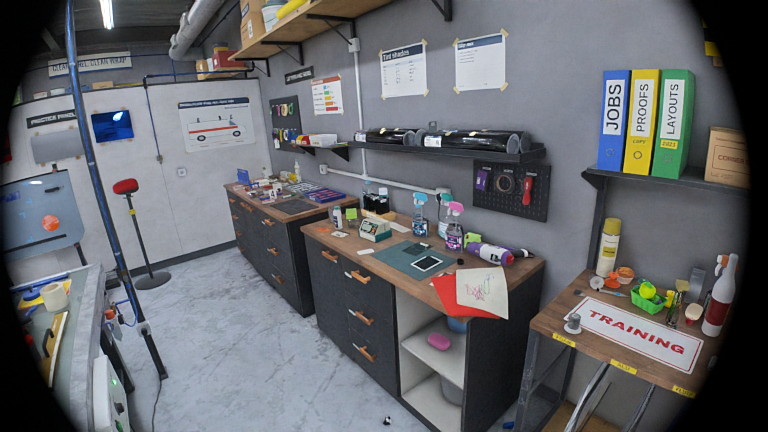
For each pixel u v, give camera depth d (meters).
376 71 2.251
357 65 2.382
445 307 1.268
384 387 1.930
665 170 0.875
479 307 1.251
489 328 1.346
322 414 1.783
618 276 1.231
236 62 4.136
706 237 1.021
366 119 2.469
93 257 3.244
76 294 1.471
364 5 2.003
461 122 1.797
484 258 1.591
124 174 3.312
